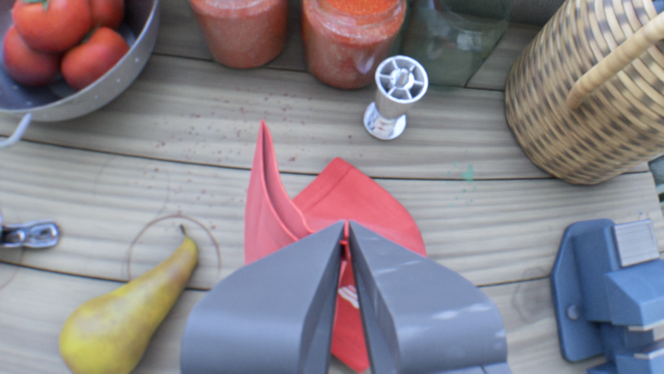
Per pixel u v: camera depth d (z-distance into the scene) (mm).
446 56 477
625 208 456
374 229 275
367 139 384
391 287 71
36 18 212
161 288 214
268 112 356
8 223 198
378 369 77
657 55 307
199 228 276
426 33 483
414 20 487
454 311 62
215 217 286
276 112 360
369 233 108
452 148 416
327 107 385
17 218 204
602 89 326
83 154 257
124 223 248
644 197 476
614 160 379
